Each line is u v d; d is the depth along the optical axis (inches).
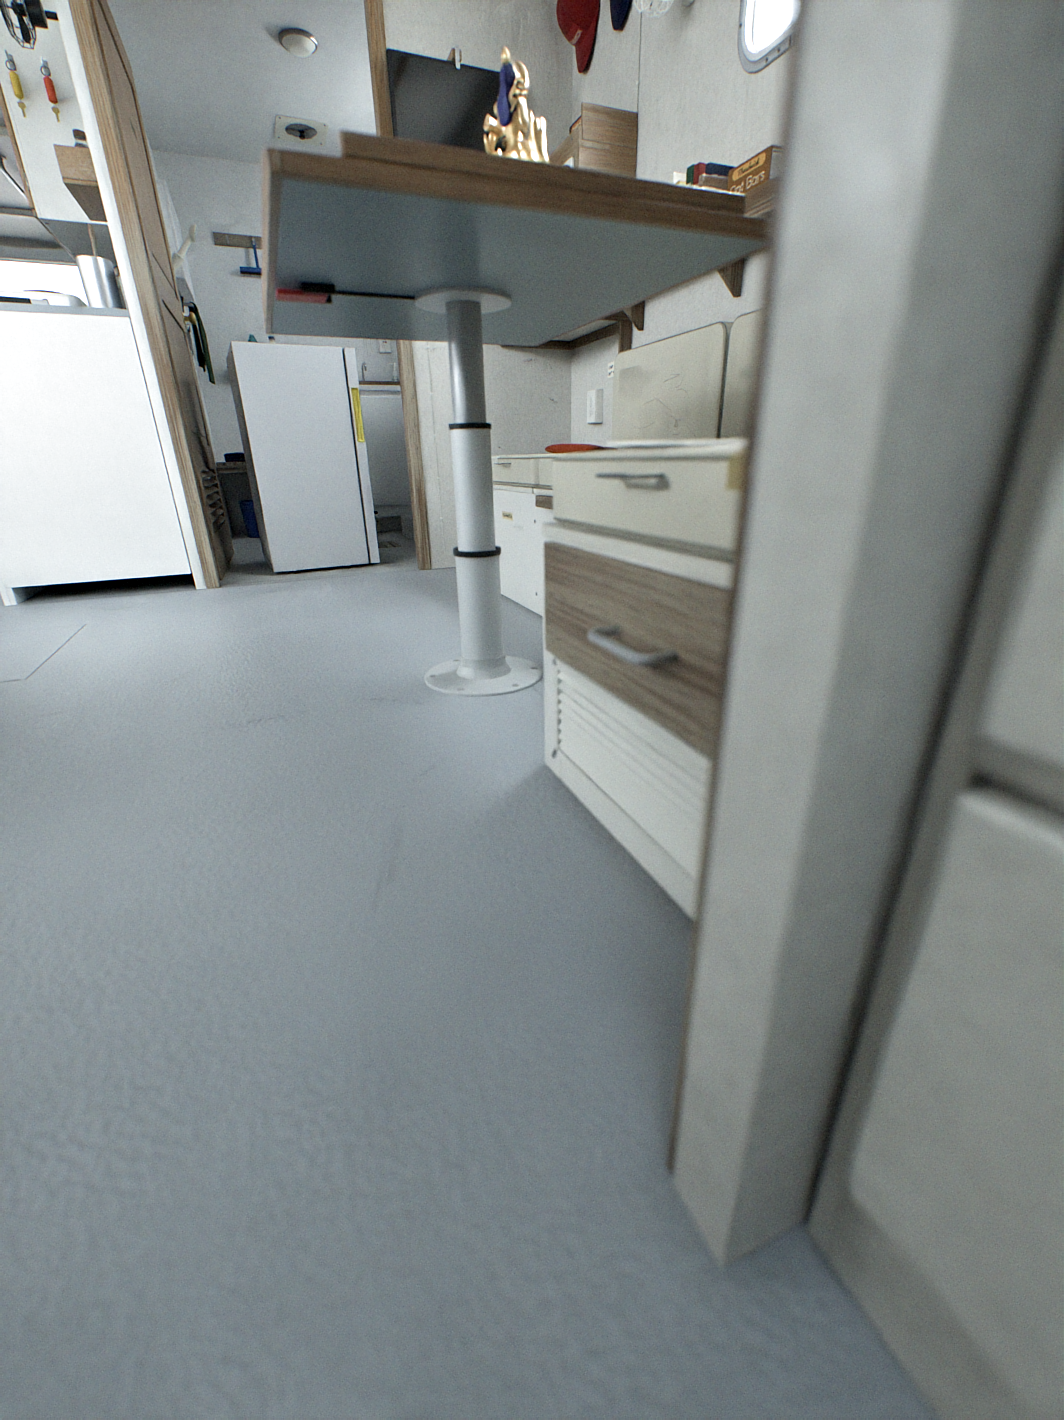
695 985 12.91
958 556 8.33
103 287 76.04
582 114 72.38
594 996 21.11
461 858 28.54
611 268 35.58
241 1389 12.33
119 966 22.82
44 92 84.53
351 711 45.53
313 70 102.73
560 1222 14.91
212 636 66.10
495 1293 13.67
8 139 119.42
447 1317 13.30
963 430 7.53
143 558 87.22
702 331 65.88
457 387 42.83
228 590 89.81
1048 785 8.11
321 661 57.05
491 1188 15.63
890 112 6.29
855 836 9.79
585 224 28.71
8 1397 12.30
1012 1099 8.57
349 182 23.86
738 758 10.32
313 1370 12.57
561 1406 12.02
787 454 8.26
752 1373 12.40
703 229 29.73
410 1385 12.34
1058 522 6.92
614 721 27.48
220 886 27.01
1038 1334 8.81
